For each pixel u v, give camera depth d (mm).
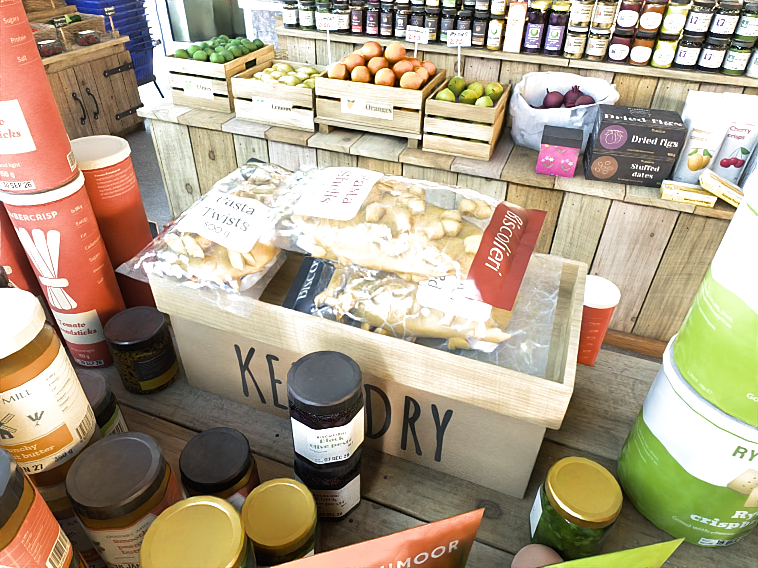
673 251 1797
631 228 1803
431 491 532
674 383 442
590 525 425
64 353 357
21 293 340
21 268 602
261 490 437
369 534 495
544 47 1977
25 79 468
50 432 353
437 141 1937
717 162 1753
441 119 1889
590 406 624
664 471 473
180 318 567
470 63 2111
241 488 462
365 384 516
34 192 515
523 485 513
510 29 1977
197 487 443
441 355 454
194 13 5269
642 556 301
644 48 1847
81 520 349
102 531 344
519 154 1967
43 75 488
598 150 1740
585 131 1908
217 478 444
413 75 1885
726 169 1747
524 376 436
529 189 1861
